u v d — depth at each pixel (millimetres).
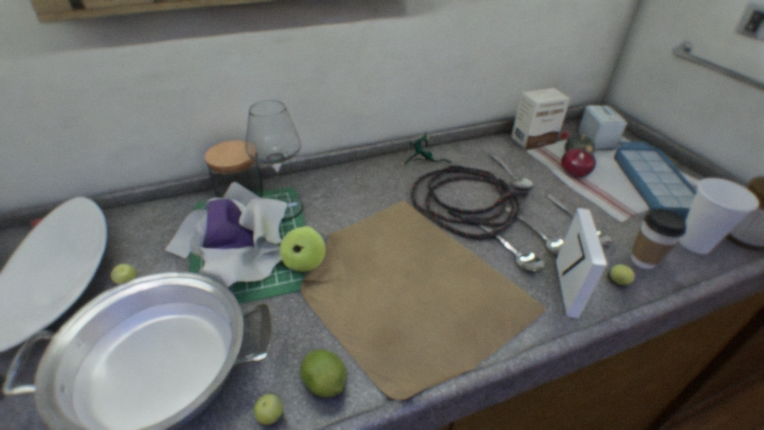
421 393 558
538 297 712
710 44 935
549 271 758
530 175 994
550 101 1013
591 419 991
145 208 883
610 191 947
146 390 574
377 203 905
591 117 1078
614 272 728
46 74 708
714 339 965
